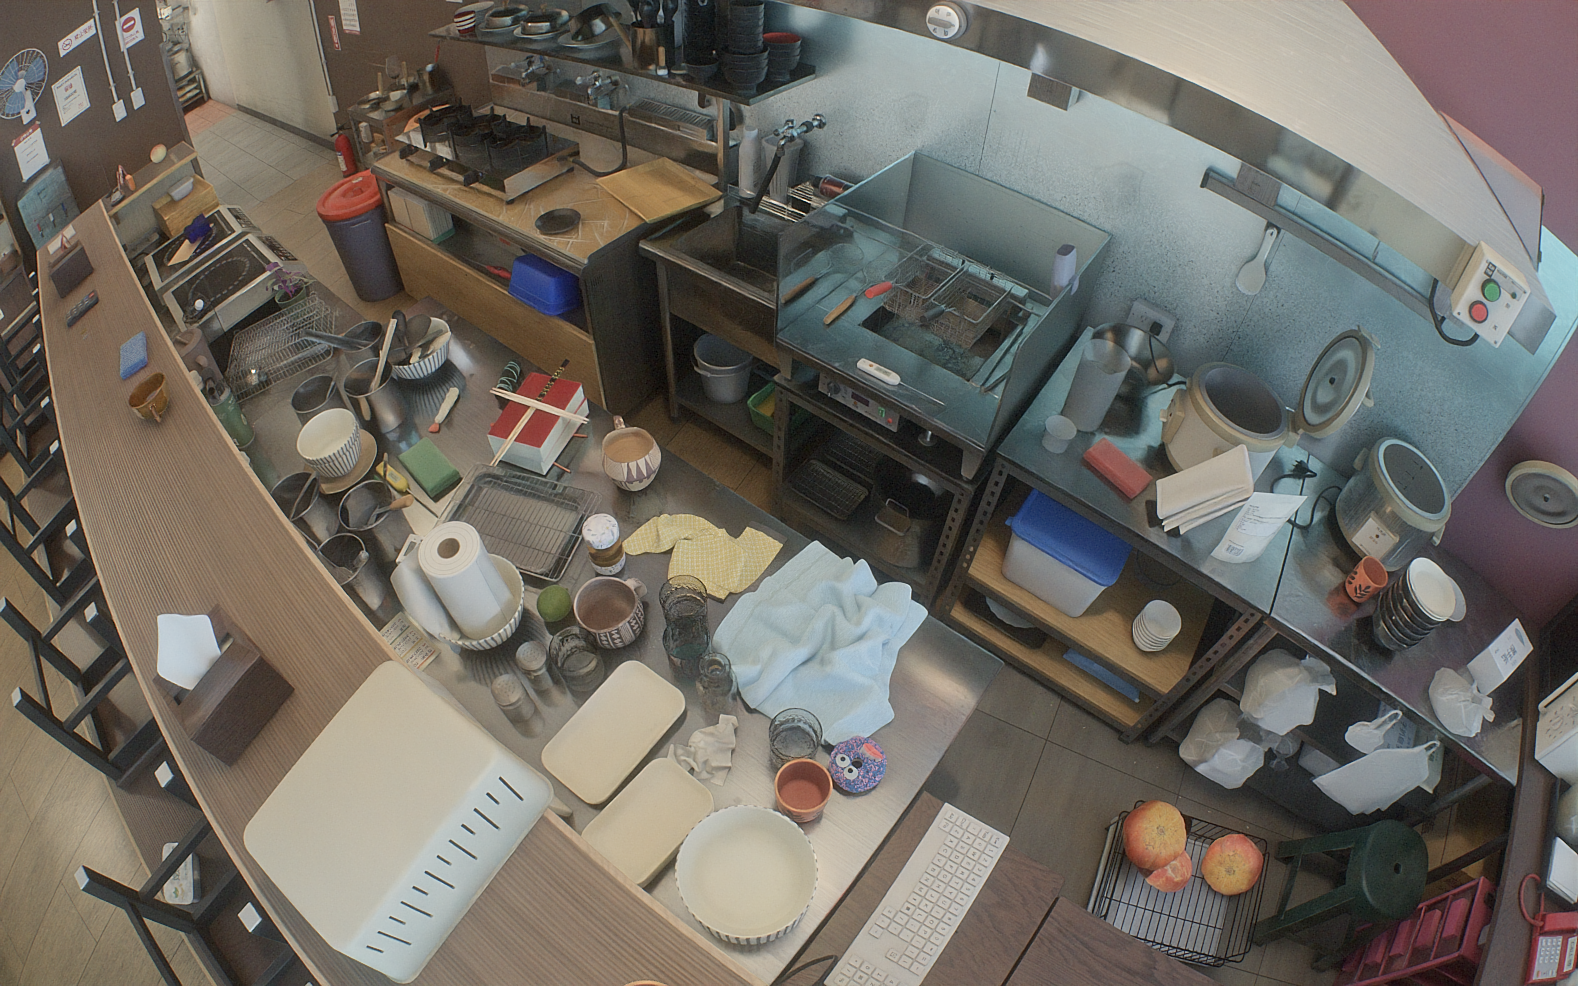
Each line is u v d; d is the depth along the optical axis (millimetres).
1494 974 812
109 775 1014
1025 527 1844
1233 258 1568
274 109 4682
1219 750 1732
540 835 807
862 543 2260
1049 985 971
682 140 2361
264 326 1732
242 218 2136
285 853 610
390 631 1297
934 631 1372
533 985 691
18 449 1415
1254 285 1545
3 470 2422
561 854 795
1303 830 1842
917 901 1051
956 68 1702
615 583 1331
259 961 898
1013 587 1995
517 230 2169
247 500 1080
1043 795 1954
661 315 2364
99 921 1320
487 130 2397
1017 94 1653
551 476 1555
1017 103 1671
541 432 1504
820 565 1444
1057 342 1786
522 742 1193
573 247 2083
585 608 1334
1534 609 1383
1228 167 1431
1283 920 1540
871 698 1244
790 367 1929
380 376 1586
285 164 4305
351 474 1520
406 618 1318
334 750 693
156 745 1116
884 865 1101
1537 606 1371
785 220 2252
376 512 1349
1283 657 1553
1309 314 1511
